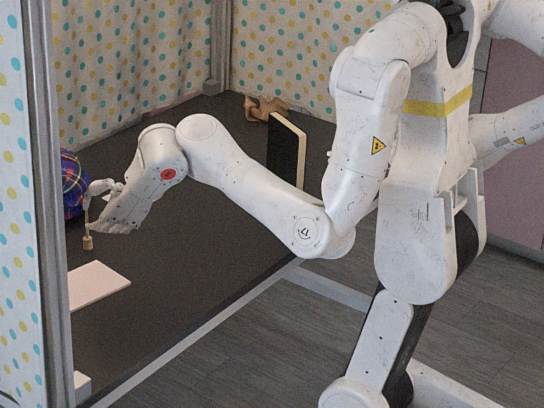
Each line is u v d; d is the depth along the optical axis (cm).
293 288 337.2
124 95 270.3
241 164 174.2
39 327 159.0
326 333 315.8
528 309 332.5
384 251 191.9
